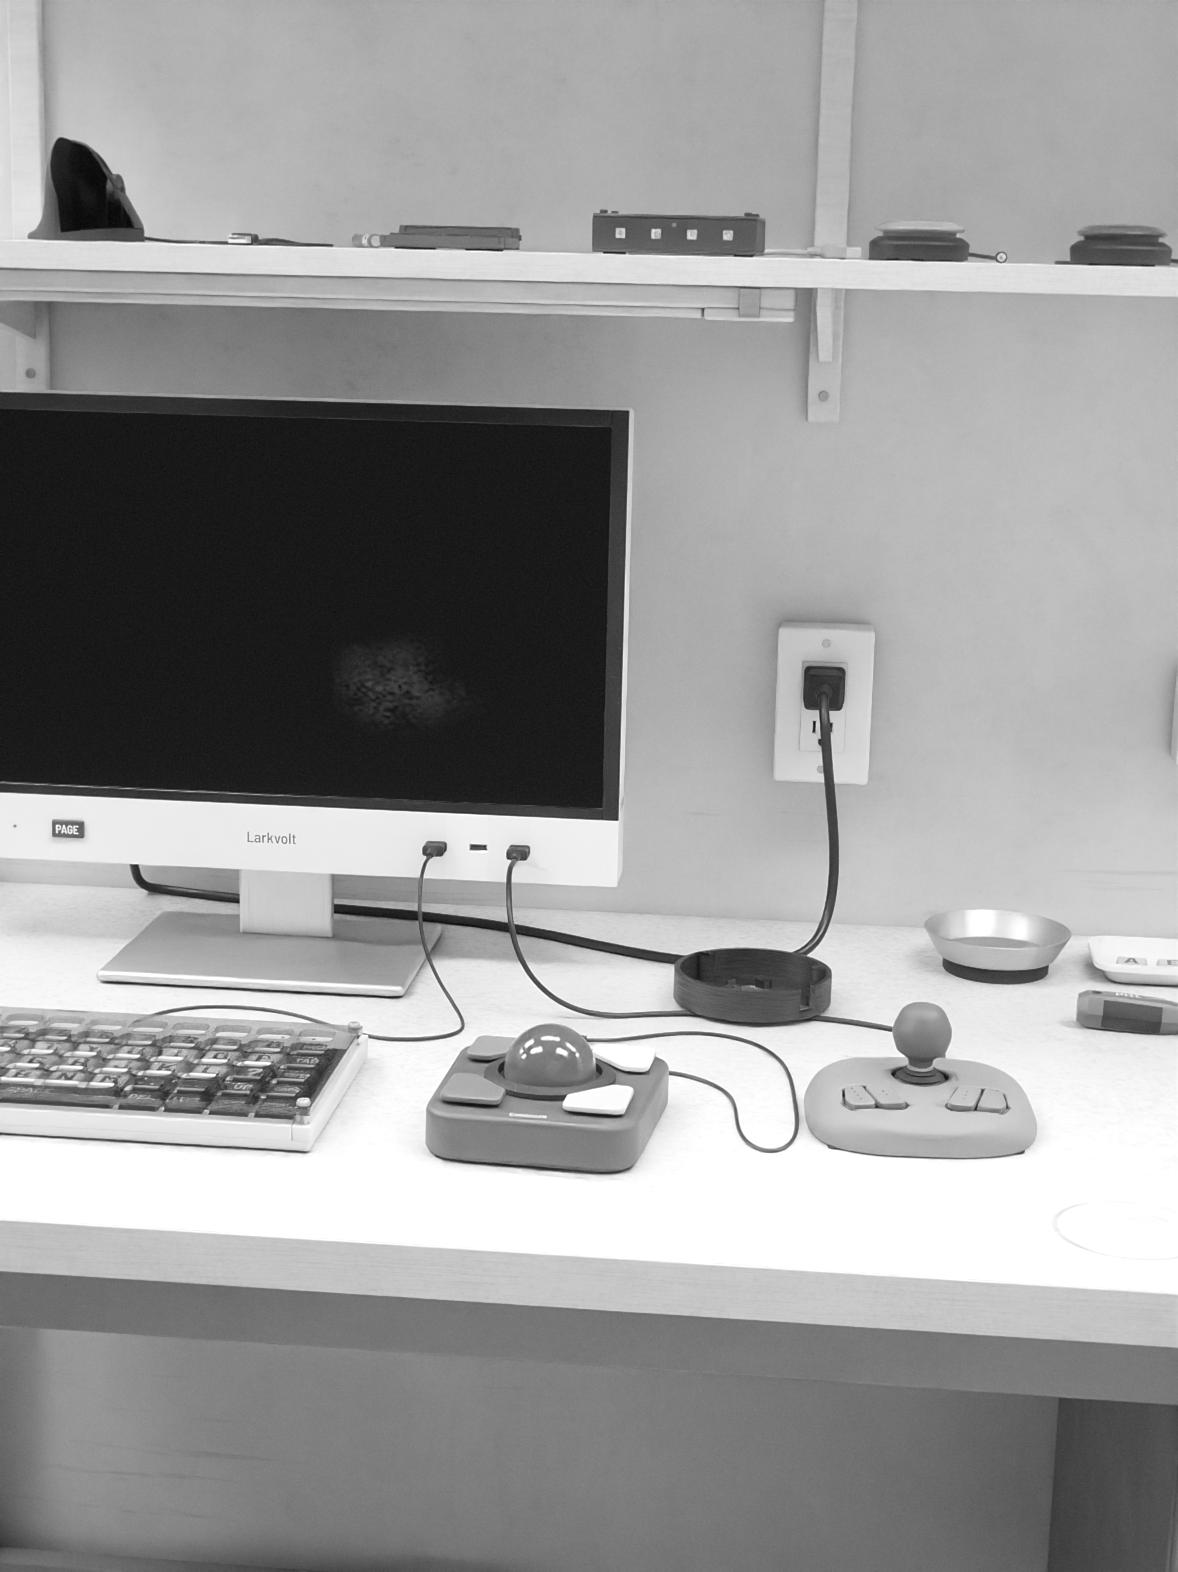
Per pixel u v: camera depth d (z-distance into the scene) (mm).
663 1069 1499
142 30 1862
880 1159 1440
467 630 1740
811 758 1880
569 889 1967
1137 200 1814
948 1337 1320
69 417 1738
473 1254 1298
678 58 1826
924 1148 1441
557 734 1749
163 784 1787
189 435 1732
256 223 1884
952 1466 2036
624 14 1824
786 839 1941
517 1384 2061
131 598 1761
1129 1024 1683
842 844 1937
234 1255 1312
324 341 1897
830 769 1809
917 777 1920
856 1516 2054
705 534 1897
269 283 1709
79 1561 2095
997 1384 1322
